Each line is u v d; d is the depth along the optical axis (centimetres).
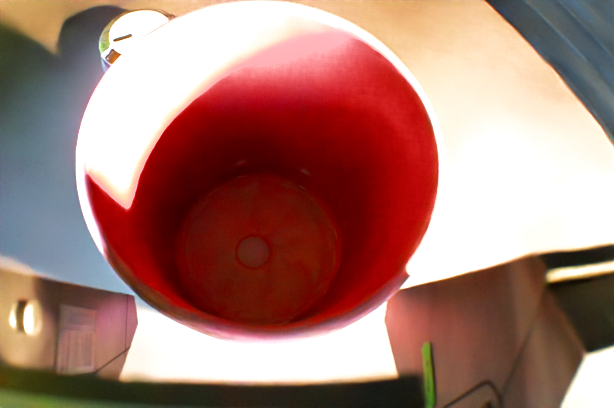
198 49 17.2
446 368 8.0
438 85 23.9
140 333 21.4
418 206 12.7
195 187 22.5
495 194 20.5
